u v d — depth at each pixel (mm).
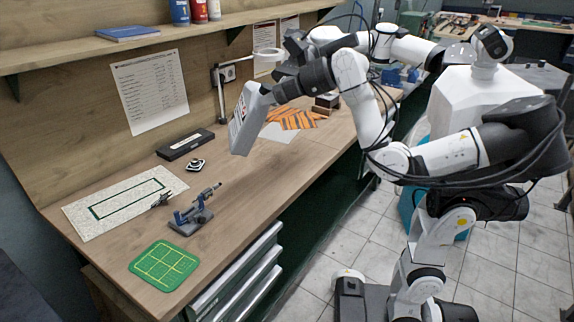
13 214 1034
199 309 860
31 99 939
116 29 1028
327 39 1017
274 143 1475
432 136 918
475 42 745
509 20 4718
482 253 2074
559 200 2553
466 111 715
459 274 1934
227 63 1485
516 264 2006
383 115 1922
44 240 1147
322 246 2098
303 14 1971
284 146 1453
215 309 991
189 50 1350
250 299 1170
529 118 572
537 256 2062
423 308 1452
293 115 1687
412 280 1154
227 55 1546
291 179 1239
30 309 769
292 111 1778
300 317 1682
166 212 1067
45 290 1215
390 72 2268
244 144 943
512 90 690
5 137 917
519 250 2102
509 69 805
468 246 2123
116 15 1057
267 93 818
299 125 1630
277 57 1520
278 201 1126
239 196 1145
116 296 1070
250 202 1118
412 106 3681
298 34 762
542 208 2466
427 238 1011
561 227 2293
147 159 1339
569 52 4232
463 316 1338
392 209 2422
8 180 990
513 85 714
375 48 1103
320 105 1750
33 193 1031
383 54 1102
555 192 2641
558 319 1700
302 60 763
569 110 704
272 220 1090
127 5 1075
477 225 2294
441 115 816
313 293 1803
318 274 1912
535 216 2387
